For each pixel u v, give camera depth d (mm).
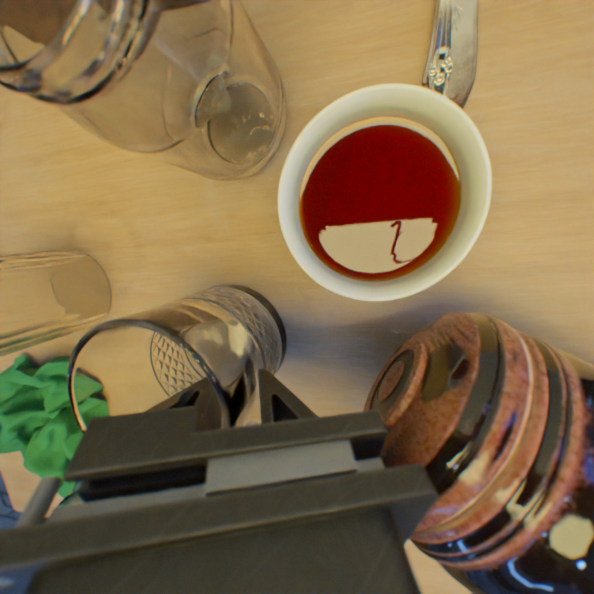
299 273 189
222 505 66
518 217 153
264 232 189
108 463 73
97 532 61
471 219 111
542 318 161
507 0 134
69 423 233
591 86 134
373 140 124
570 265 152
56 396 247
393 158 124
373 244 134
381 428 83
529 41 136
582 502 79
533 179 147
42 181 222
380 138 123
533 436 85
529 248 155
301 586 58
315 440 80
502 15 136
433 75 143
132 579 58
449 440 88
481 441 84
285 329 201
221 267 202
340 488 69
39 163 219
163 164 195
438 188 122
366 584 58
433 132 117
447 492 86
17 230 240
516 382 90
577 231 148
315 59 159
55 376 243
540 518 80
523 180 149
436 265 120
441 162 120
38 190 225
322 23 154
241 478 73
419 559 217
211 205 193
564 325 159
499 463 83
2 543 59
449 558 97
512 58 139
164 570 59
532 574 83
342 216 135
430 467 90
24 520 66
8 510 1752
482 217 108
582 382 97
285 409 121
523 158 147
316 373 203
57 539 60
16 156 223
